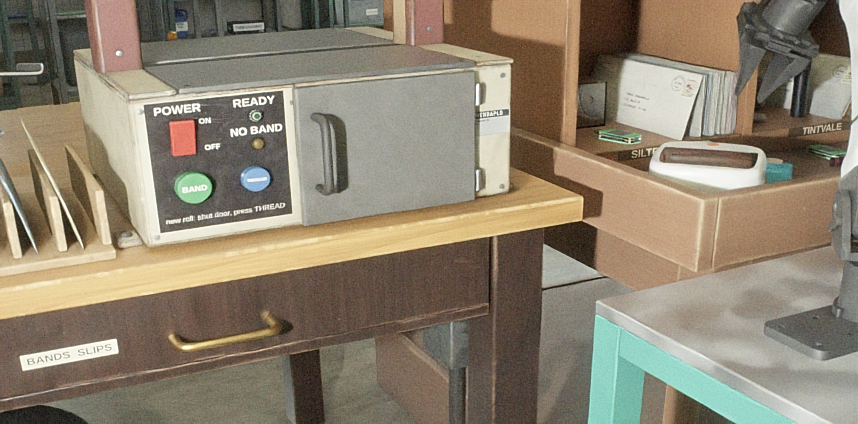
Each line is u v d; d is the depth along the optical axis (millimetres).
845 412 688
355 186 967
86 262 892
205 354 981
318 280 1006
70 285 860
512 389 1169
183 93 867
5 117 1581
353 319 1041
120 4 958
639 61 1459
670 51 1469
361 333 1059
